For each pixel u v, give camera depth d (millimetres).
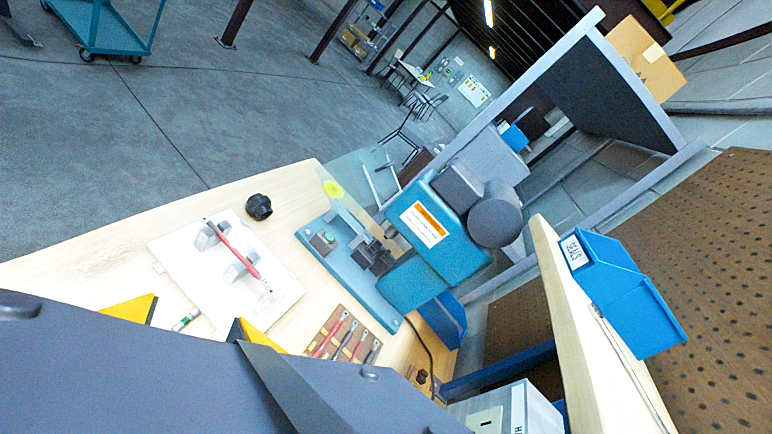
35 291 309
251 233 622
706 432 264
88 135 1307
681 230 522
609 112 980
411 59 9472
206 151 1853
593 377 180
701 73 967
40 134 1124
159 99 1818
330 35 4191
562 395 469
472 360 809
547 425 155
